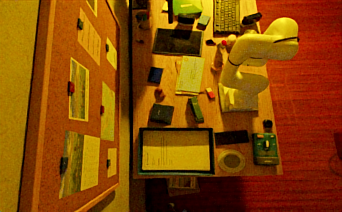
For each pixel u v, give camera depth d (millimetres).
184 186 1606
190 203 1696
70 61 456
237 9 1211
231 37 1147
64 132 416
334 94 1864
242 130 1067
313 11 2053
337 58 1938
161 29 1206
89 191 522
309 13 2049
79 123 485
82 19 529
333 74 1906
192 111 1097
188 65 1154
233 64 733
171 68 1161
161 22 1226
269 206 1676
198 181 1672
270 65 1940
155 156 1048
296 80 1902
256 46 657
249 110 1080
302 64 1934
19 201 309
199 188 1630
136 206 1199
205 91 1127
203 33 1194
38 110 337
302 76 1909
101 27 681
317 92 1872
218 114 1097
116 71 843
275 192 1698
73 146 449
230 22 1192
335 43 1972
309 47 1970
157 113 1058
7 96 296
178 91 1125
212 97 1106
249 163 1039
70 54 458
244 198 1694
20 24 330
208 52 1176
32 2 362
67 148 423
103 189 623
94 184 554
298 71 1920
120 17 1034
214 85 1133
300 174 1723
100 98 637
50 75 378
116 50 861
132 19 1236
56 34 405
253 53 674
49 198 356
